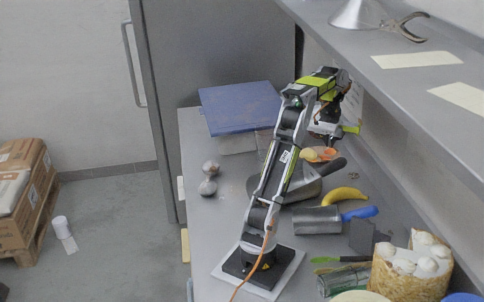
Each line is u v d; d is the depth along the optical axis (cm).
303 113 107.2
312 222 126.5
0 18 251.2
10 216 228.0
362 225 109.8
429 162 109.4
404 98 69.0
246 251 106.1
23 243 234.9
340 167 137.2
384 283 96.9
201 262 115.5
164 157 220.9
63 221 256.3
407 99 68.6
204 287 108.2
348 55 86.9
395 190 125.2
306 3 125.3
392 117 125.9
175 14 185.6
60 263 244.2
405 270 91.5
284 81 209.8
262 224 104.3
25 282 233.6
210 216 131.3
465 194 96.4
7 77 268.9
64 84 276.9
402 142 121.9
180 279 229.7
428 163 109.9
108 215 278.1
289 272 109.8
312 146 162.6
